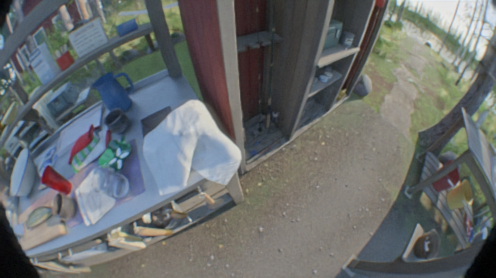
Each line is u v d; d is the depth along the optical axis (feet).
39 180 0.856
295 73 3.168
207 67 1.903
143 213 1.063
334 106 5.605
